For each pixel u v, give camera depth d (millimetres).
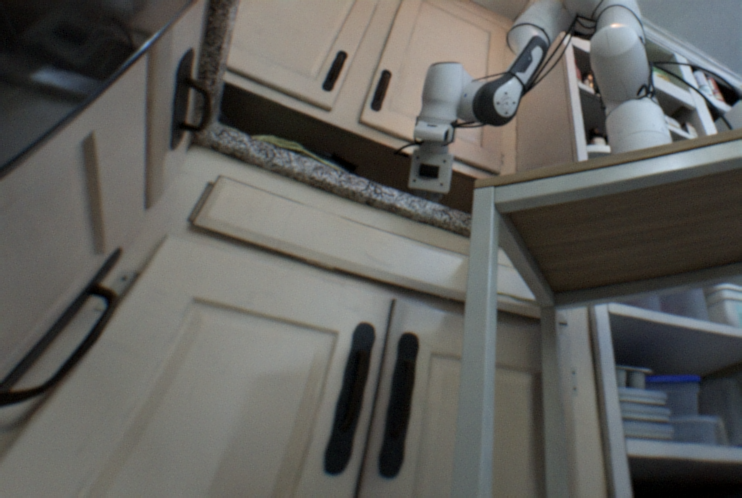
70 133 310
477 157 1428
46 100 179
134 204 496
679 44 2153
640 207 631
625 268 752
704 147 551
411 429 582
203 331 533
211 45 577
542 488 614
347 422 530
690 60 2164
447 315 728
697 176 545
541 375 737
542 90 1593
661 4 2037
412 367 610
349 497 502
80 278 449
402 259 753
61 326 448
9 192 279
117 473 434
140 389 473
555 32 1174
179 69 460
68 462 426
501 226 607
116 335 490
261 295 597
